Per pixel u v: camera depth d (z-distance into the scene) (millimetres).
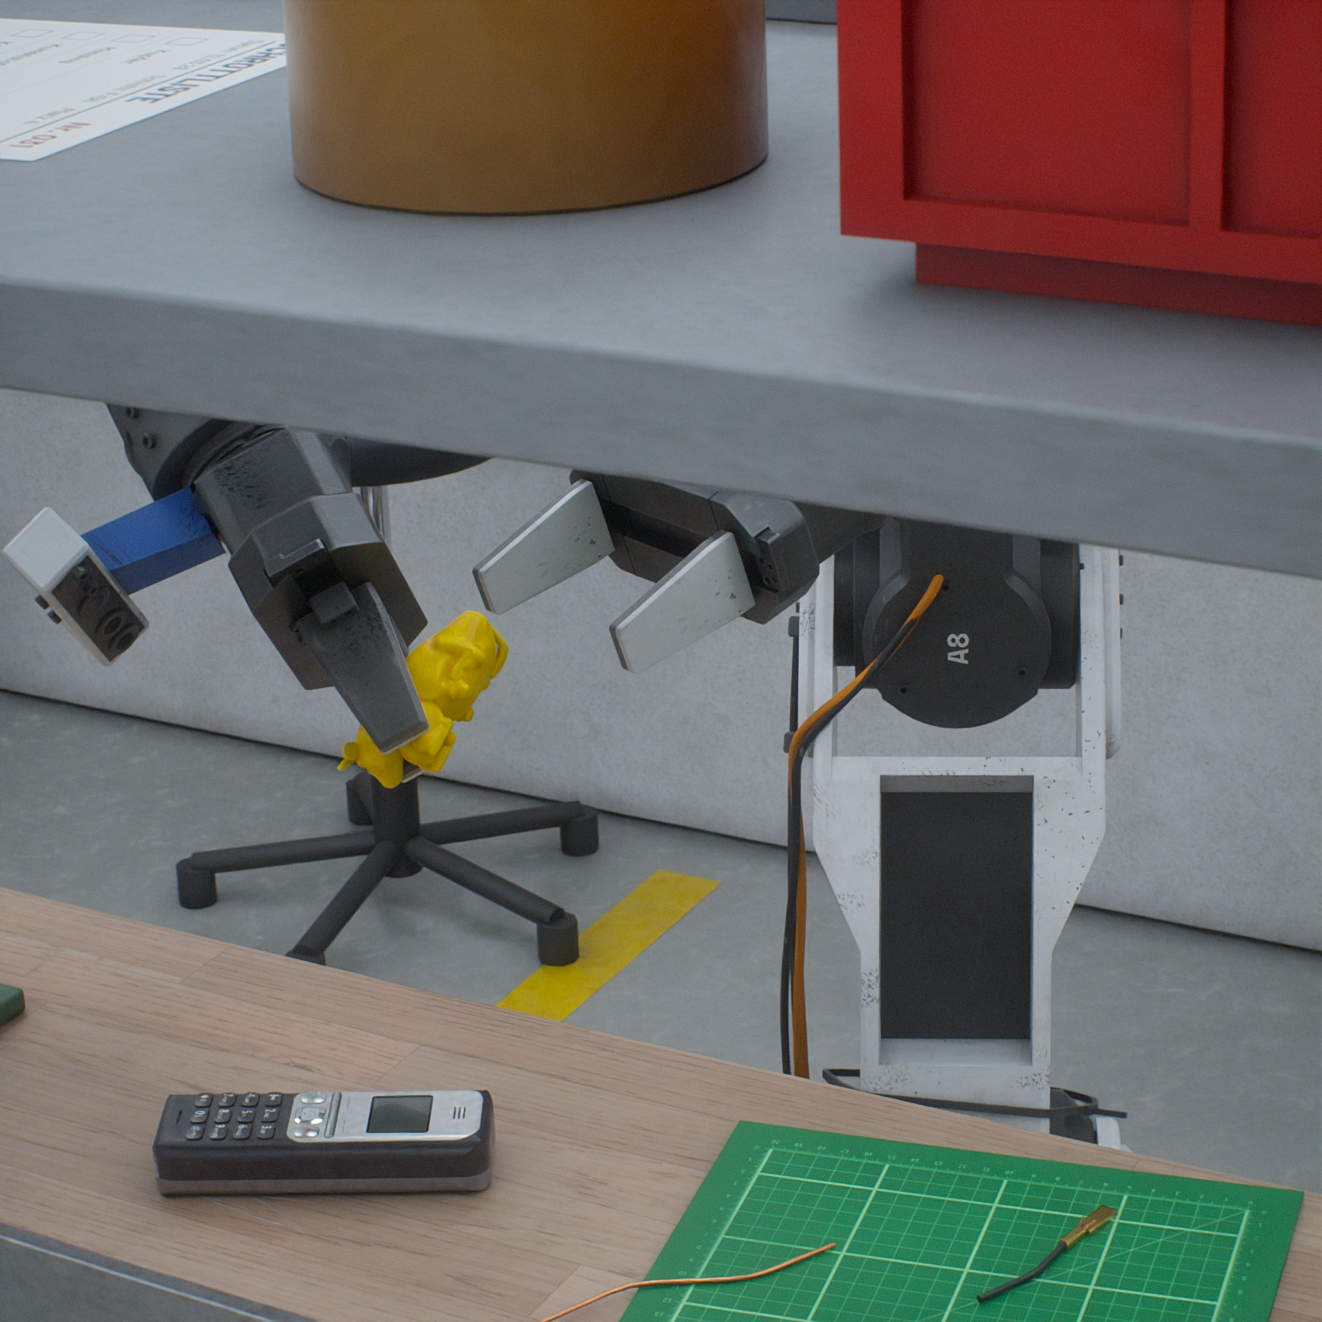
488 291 628
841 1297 1240
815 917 3519
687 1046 3260
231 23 901
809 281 628
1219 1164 3012
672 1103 1389
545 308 616
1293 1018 3270
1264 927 3413
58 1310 793
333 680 1192
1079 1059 3209
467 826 3589
